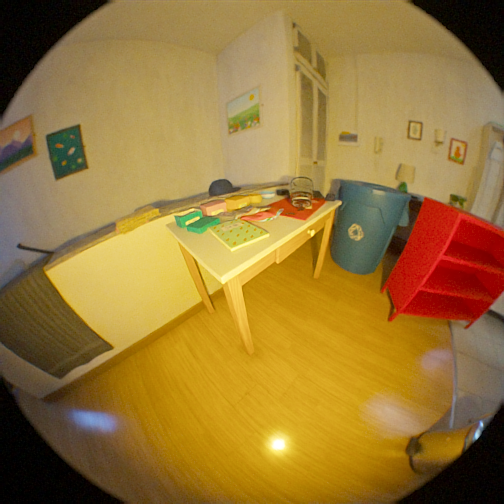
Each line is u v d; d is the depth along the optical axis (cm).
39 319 19.9
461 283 50.1
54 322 26.5
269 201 88.2
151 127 100.7
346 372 59.2
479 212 56.5
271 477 18.8
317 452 26.9
